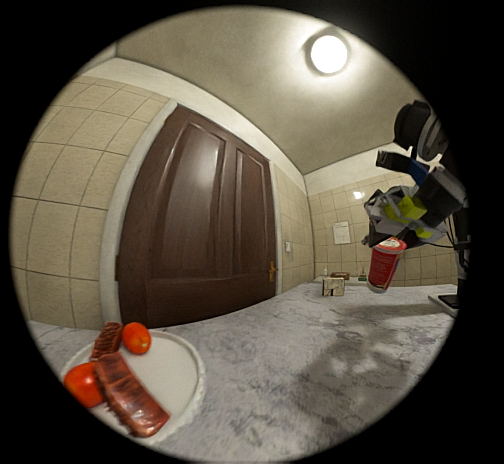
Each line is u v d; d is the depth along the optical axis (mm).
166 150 410
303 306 381
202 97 560
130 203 317
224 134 663
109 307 217
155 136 371
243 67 399
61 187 132
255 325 284
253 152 854
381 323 147
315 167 1506
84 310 160
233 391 89
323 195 1472
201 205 515
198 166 520
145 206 354
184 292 412
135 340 117
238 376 118
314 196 1589
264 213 835
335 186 1321
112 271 250
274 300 475
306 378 96
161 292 356
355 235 1094
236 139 738
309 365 121
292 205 1183
